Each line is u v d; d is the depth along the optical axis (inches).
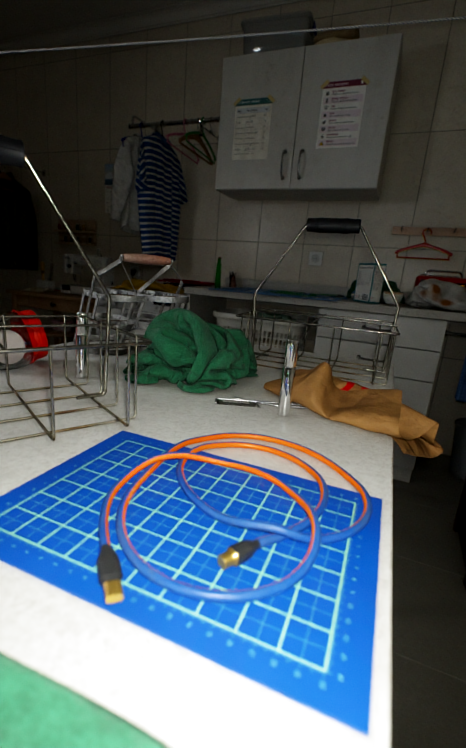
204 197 106.46
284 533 11.68
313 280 99.95
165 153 96.19
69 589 9.66
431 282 71.64
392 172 88.03
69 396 23.19
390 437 20.99
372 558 11.55
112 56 107.99
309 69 78.40
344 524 13.05
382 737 7.10
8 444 17.00
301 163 82.77
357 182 79.43
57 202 126.06
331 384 24.86
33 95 120.79
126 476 14.41
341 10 85.17
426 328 71.96
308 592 10.12
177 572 10.45
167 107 105.04
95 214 121.38
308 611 9.54
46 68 116.95
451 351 91.19
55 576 10.02
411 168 86.45
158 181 95.72
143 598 9.56
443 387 93.53
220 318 92.74
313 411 23.63
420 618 48.50
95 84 111.82
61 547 11.04
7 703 5.83
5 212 117.27
